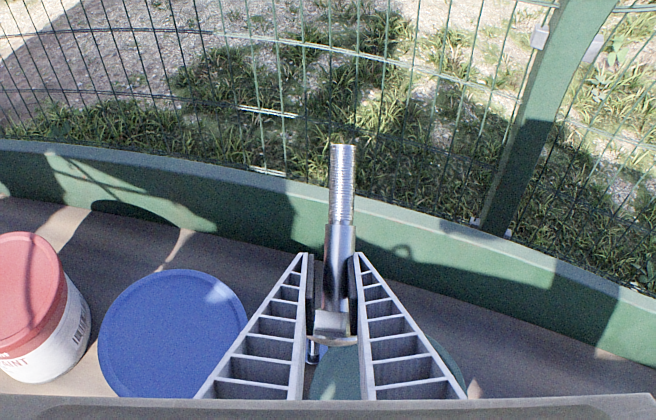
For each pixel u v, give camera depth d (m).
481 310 0.413
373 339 0.126
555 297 0.356
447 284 0.405
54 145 0.432
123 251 0.475
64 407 0.054
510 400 0.071
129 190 0.445
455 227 0.354
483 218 1.078
